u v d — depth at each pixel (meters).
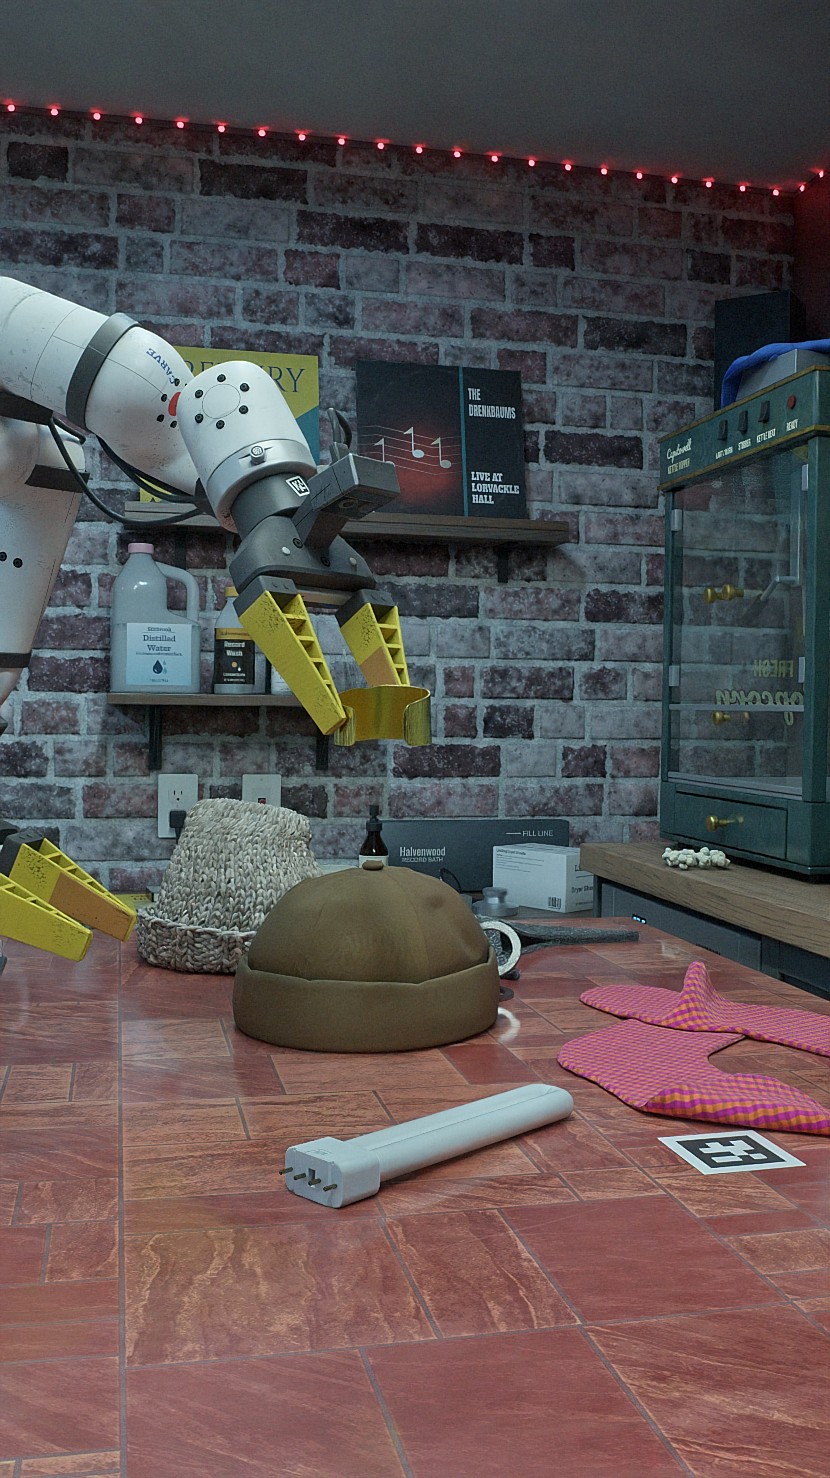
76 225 2.277
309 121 2.299
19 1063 0.901
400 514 2.326
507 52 2.040
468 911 1.035
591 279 2.494
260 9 1.918
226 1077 0.877
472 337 2.444
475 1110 0.761
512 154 2.428
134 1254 0.590
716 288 2.557
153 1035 0.985
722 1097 0.791
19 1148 0.728
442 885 1.036
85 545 2.294
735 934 1.539
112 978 1.186
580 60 2.062
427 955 0.967
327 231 2.374
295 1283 0.564
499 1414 0.459
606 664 2.526
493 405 2.433
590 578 2.509
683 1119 0.800
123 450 0.959
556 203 2.471
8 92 2.189
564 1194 0.673
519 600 2.477
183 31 1.984
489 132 2.335
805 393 1.531
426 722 0.813
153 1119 0.785
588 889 2.170
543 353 2.474
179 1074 0.882
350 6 1.908
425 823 2.325
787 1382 0.483
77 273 2.280
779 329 2.390
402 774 2.436
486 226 2.447
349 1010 0.937
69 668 2.292
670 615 1.933
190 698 2.178
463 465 2.399
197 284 2.327
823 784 1.536
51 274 2.265
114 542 2.309
